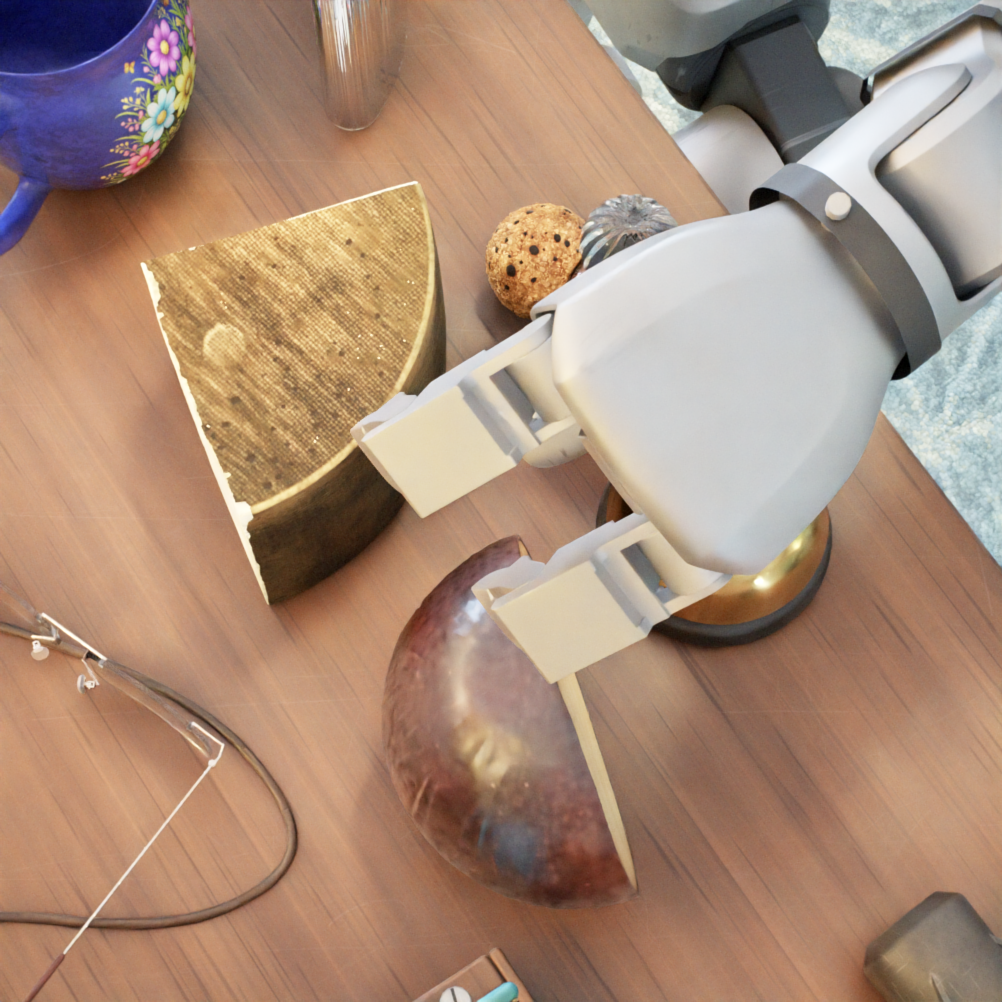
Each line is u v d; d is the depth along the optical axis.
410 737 0.800
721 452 0.605
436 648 0.797
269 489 0.821
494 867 0.797
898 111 0.623
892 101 0.628
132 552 0.919
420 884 0.876
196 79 0.987
